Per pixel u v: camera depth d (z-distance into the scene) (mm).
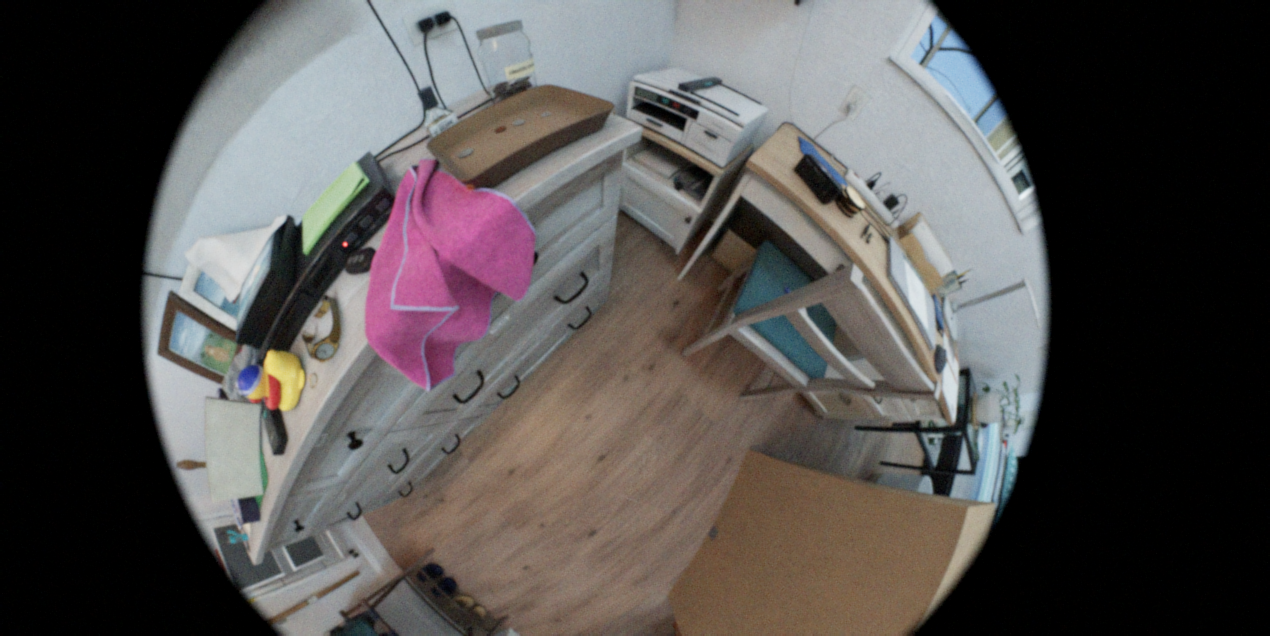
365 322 170
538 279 440
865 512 207
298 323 168
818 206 380
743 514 613
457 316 266
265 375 104
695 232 1143
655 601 573
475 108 325
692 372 982
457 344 341
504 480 823
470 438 885
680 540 707
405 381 307
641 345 1030
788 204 448
